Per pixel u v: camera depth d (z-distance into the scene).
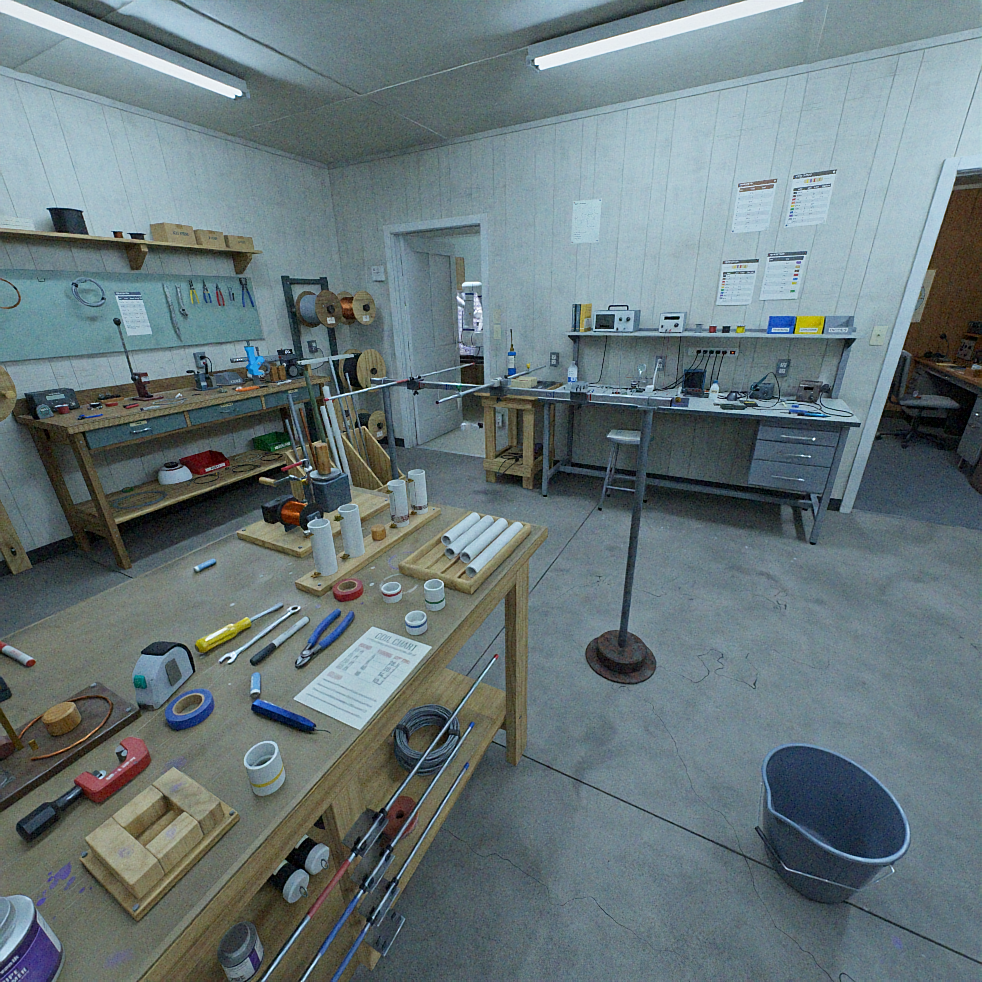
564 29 2.217
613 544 2.950
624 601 1.888
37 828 0.558
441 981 1.072
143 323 3.168
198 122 3.221
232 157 3.522
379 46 2.324
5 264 2.561
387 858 0.819
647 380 3.417
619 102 3.062
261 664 0.832
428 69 2.566
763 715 1.728
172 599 1.025
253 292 3.823
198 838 0.546
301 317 3.980
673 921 1.165
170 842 0.521
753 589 2.466
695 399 3.159
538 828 1.377
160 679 0.743
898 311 2.798
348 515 1.094
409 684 0.793
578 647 2.087
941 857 1.282
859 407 3.052
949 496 3.516
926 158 2.528
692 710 1.756
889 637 2.101
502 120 3.319
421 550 1.152
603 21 2.160
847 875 1.088
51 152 2.648
